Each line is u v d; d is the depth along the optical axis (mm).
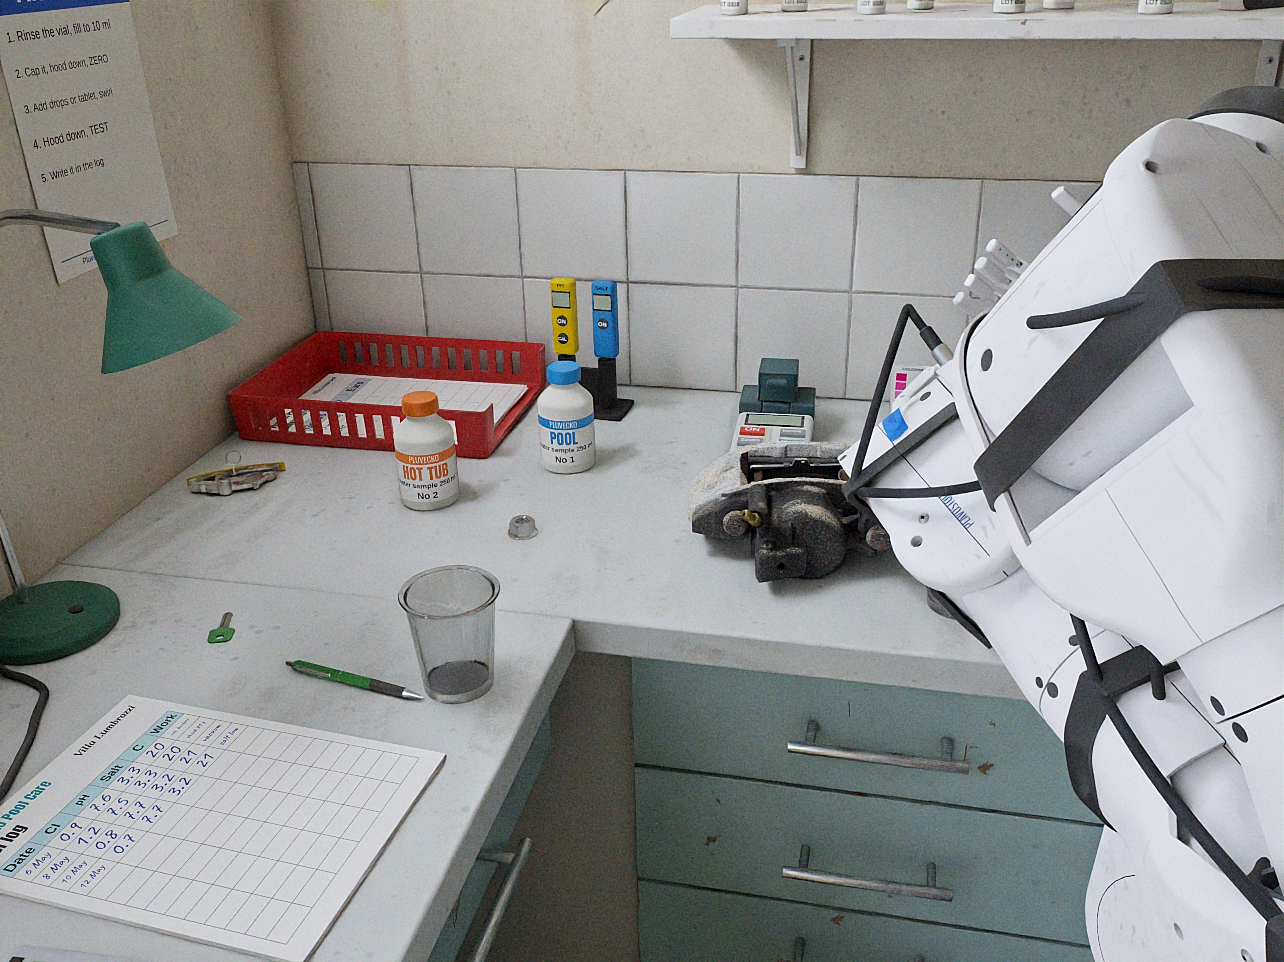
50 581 1166
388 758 902
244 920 757
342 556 1201
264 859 806
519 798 1062
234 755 908
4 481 1119
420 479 1271
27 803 863
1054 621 570
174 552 1215
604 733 1219
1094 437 465
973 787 1123
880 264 1476
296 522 1272
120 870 799
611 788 1250
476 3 1451
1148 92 1332
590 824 1279
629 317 1581
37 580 1168
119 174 1243
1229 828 478
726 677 1129
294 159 1595
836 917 1234
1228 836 476
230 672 1017
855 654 1039
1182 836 490
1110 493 429
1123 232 413
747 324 1549
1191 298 385
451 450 1280
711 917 1273
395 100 1528
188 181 1368
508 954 1400
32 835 832
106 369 886
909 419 683
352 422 1426
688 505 1199
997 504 489
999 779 1112
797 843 1201
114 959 716
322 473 1385
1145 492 415
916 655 1026
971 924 1198
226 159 1441
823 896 1225
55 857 812
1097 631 557
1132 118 1347
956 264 1456
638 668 1148
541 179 1524
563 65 1461
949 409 642
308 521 1273
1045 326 444
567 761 1247
